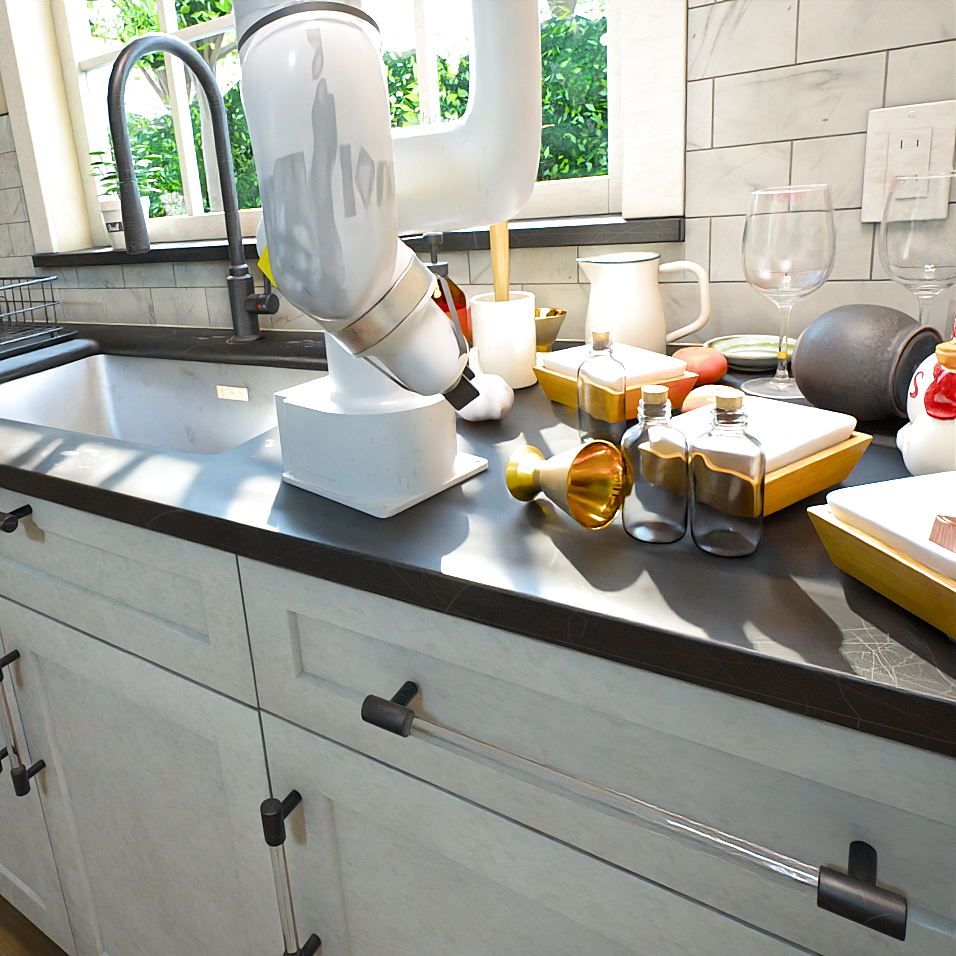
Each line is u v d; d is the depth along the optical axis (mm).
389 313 471
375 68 402
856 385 607
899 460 567
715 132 864
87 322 1676
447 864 593
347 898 683
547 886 529
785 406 569
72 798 981
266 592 628
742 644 385
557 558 487
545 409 771
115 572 776
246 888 769
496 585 465
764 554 464
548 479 525
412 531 546
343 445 595
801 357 643
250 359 1236
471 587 473
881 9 752
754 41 820
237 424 1296
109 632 802
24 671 952
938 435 508
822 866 380
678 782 455
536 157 534
